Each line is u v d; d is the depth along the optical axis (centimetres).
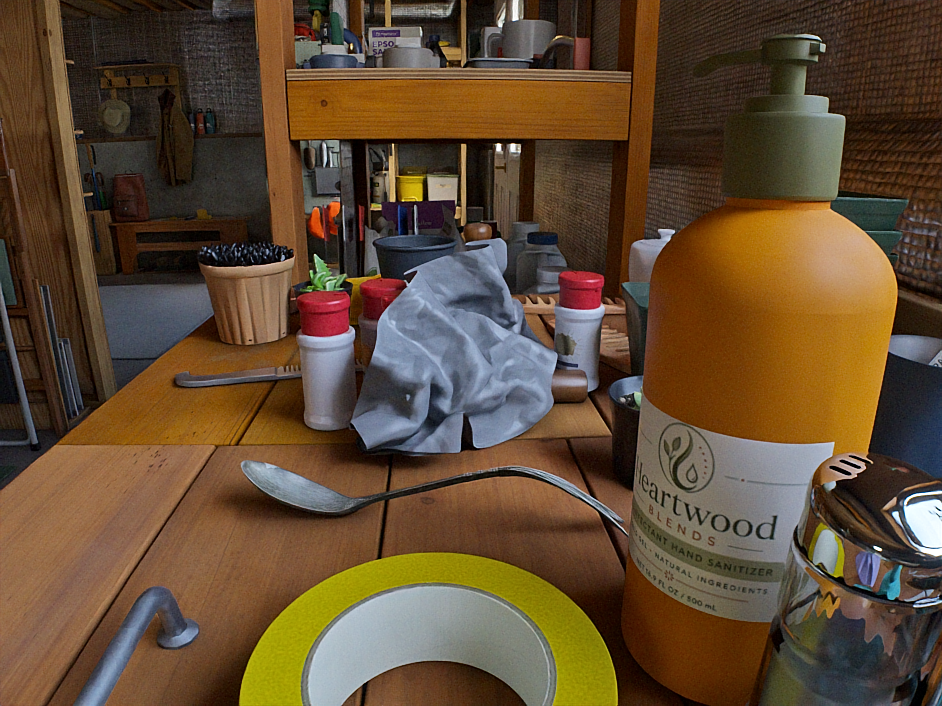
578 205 175.8
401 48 96.7
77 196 228.8
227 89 524.5
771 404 17.5
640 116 93.4
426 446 37.9
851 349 16.8
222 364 57.3
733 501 18.7
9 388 203.7
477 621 22.7
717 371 18.1
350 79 89.8
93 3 452.5
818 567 14.0
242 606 26.6
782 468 17.9
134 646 20.1
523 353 47.8
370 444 37.4
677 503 20.1
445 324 41.6
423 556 24.4
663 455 20.4
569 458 40.1
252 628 25.4
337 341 42.1
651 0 88.0
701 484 19.3
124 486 36.1
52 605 26.0
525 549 30.9
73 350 251.8
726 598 19.7
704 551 19.7
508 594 22.2
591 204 161.8
